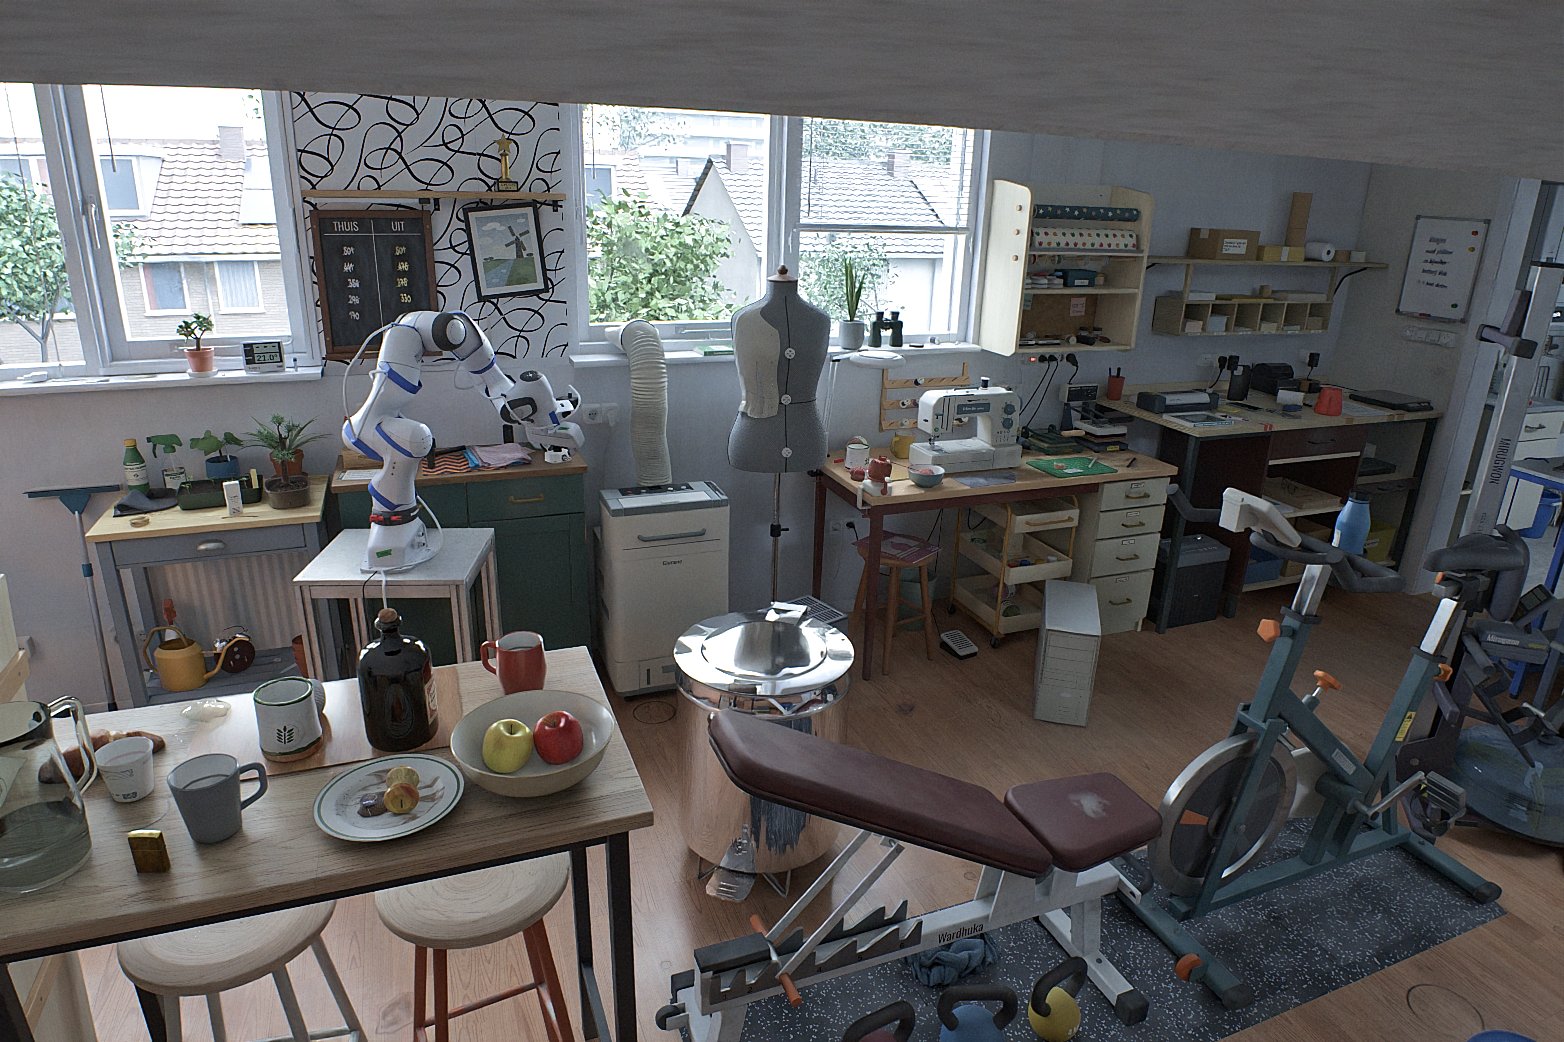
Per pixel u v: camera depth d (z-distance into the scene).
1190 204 4.037
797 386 3.170
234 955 1.334
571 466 3.019
